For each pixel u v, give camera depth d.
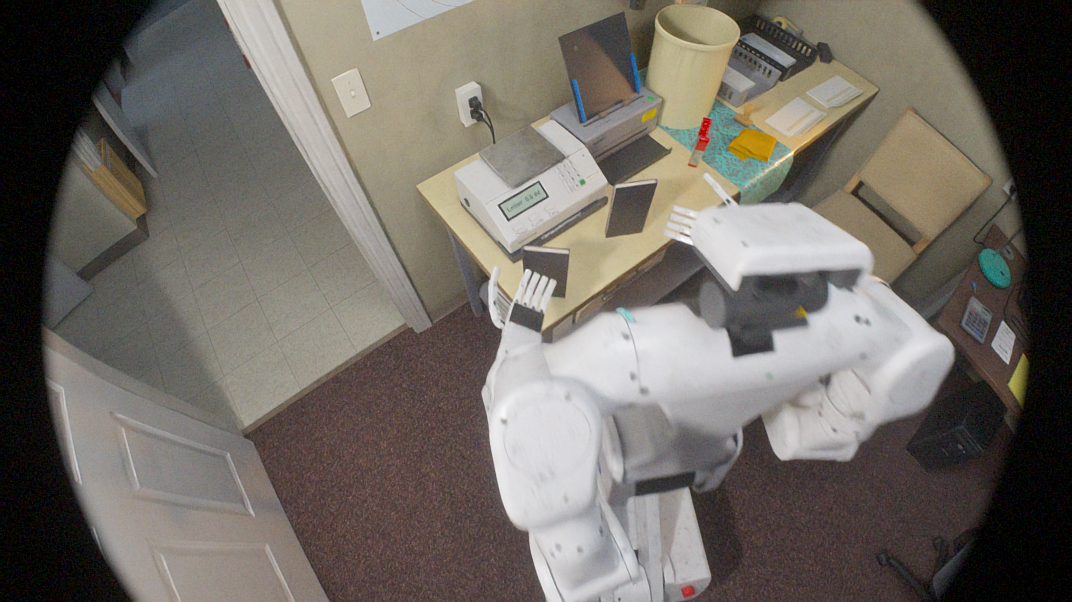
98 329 2.080
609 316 0.439
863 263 0.322
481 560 1.598
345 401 1.894
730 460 0.711
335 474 1.748
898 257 1.630
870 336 0.421
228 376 1.952
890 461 1.717
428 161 1.349
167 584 0.859
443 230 1.638
